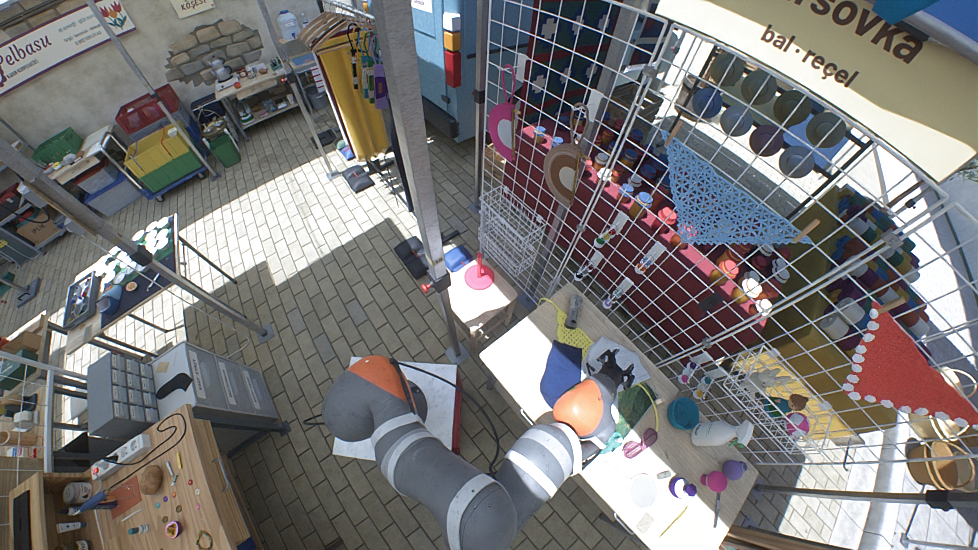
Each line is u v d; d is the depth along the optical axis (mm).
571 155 825
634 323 1919
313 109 3268
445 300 1019
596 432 644
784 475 1324
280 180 2507
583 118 1845
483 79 1497
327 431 1419
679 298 1396
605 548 1169
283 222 2221
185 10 1889
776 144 2236
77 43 1376
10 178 1421
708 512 727
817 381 1137
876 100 409
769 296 1129
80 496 501
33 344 735
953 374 1272
